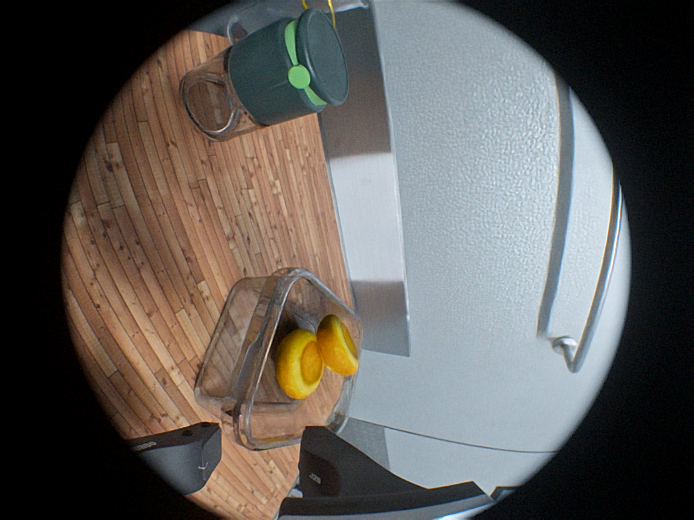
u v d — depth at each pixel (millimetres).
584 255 315
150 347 150
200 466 80
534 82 257
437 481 781
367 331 496
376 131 331
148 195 149
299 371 236
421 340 494
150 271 152
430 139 337
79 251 112
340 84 151
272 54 121
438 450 692
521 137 291
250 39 126
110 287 129
